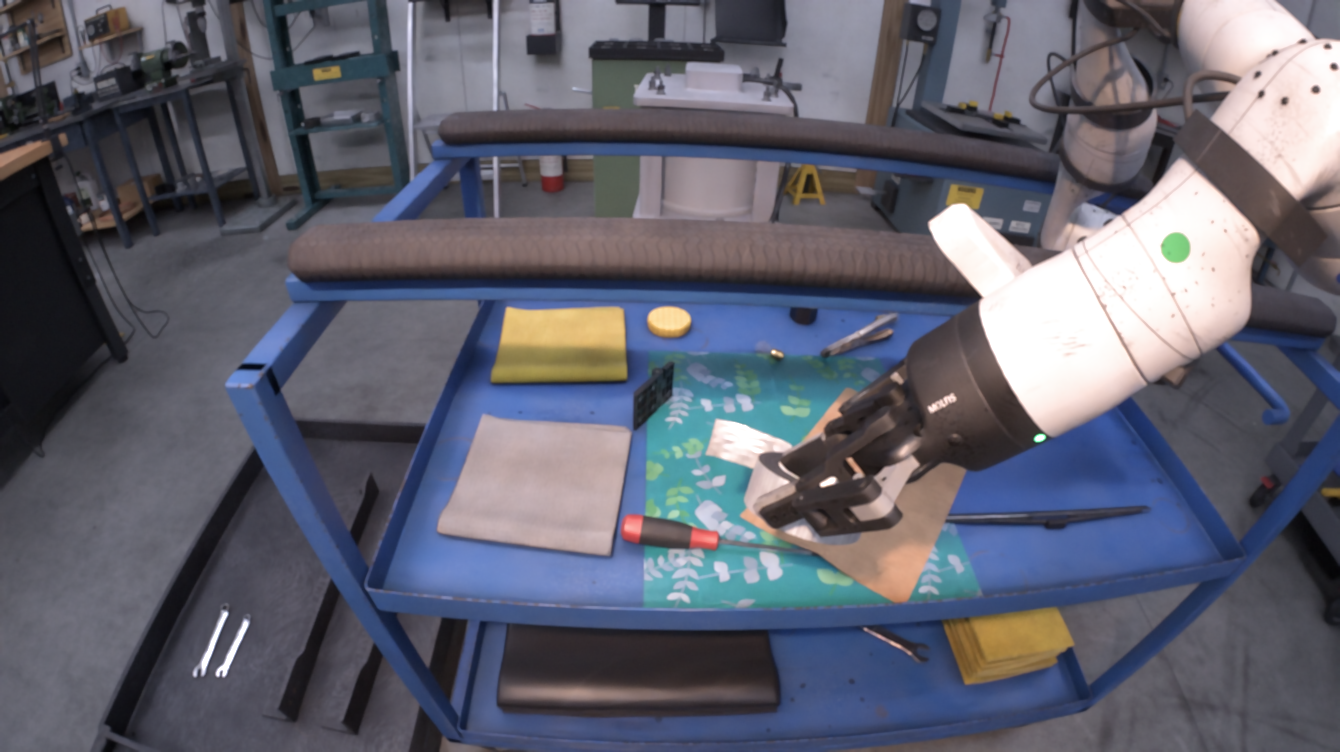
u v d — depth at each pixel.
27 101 2.541
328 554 0.493
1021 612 0.885
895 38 2.756
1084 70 0.401
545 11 2.617
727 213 1.689
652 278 0.425
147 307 2.255
